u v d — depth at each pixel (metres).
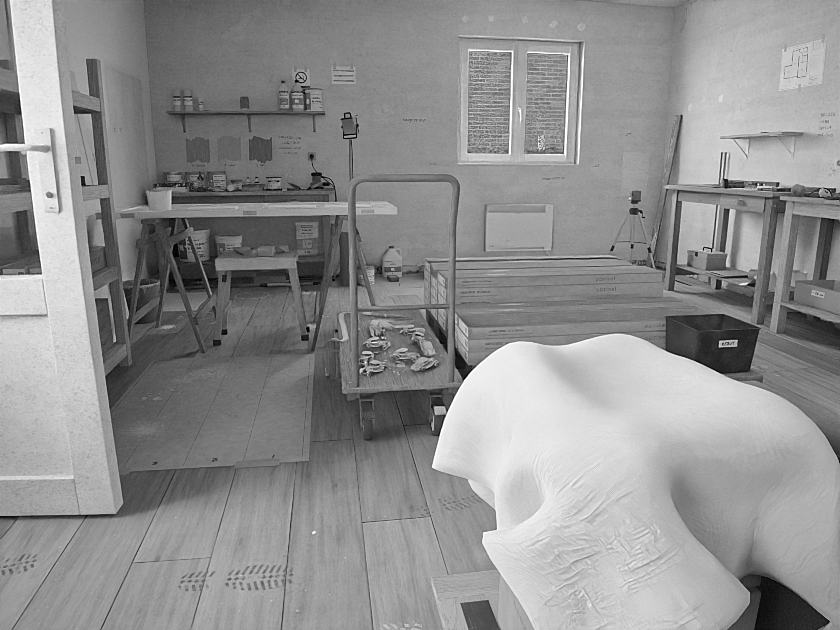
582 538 0.707
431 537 1.655
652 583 0.667
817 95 3.950
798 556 0.714
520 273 3.236
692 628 0.647
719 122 5.013
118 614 1.343
